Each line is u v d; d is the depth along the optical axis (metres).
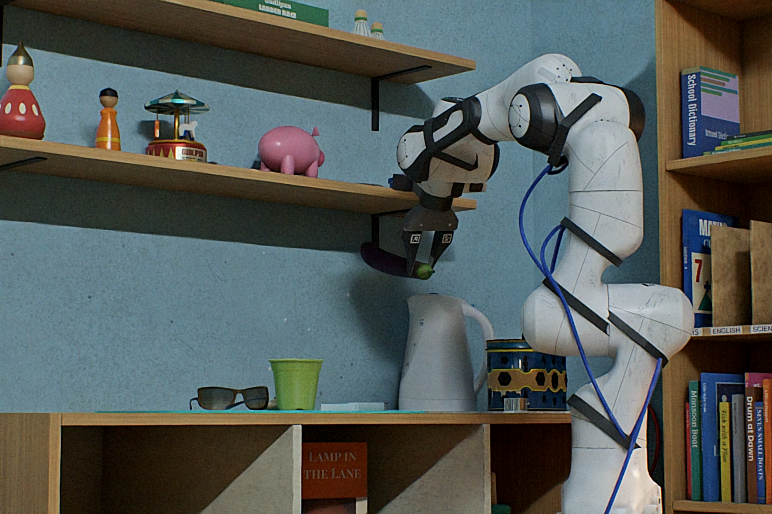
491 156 2.705
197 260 2.952
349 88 3.257
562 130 2.288
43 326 2.714
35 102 2.586
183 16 2.791
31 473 2.114
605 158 2.250
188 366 2.918
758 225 2.884
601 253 2.245
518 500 3.158
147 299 2.867
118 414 2.161
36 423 2.114
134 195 2.866
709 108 3.018
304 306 3.125
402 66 3.191
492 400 2.956
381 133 3.310
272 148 2.930
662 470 3.297
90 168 2.664
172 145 2.767
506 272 3.545
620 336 2.246
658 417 3.315
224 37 2.946
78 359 2.757
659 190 3.008
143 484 2.662
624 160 2.254
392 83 3.344
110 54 2.855
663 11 3.040
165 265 2.901
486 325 3.162
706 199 3.089
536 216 3.617
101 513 2.752
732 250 2.974
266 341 3.051
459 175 2.701
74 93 2.795
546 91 2.316
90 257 2.791
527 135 2.320
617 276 3.425
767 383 2.829
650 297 2.253
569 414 2.818
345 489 2.747
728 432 2.898
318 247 3.163
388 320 3.280
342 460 2.750
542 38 3.643
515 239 3.575
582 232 2.257
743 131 3.197
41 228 2.727
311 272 3.145
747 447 2.853
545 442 3.116
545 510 3.103
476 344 3.458
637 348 2.239
